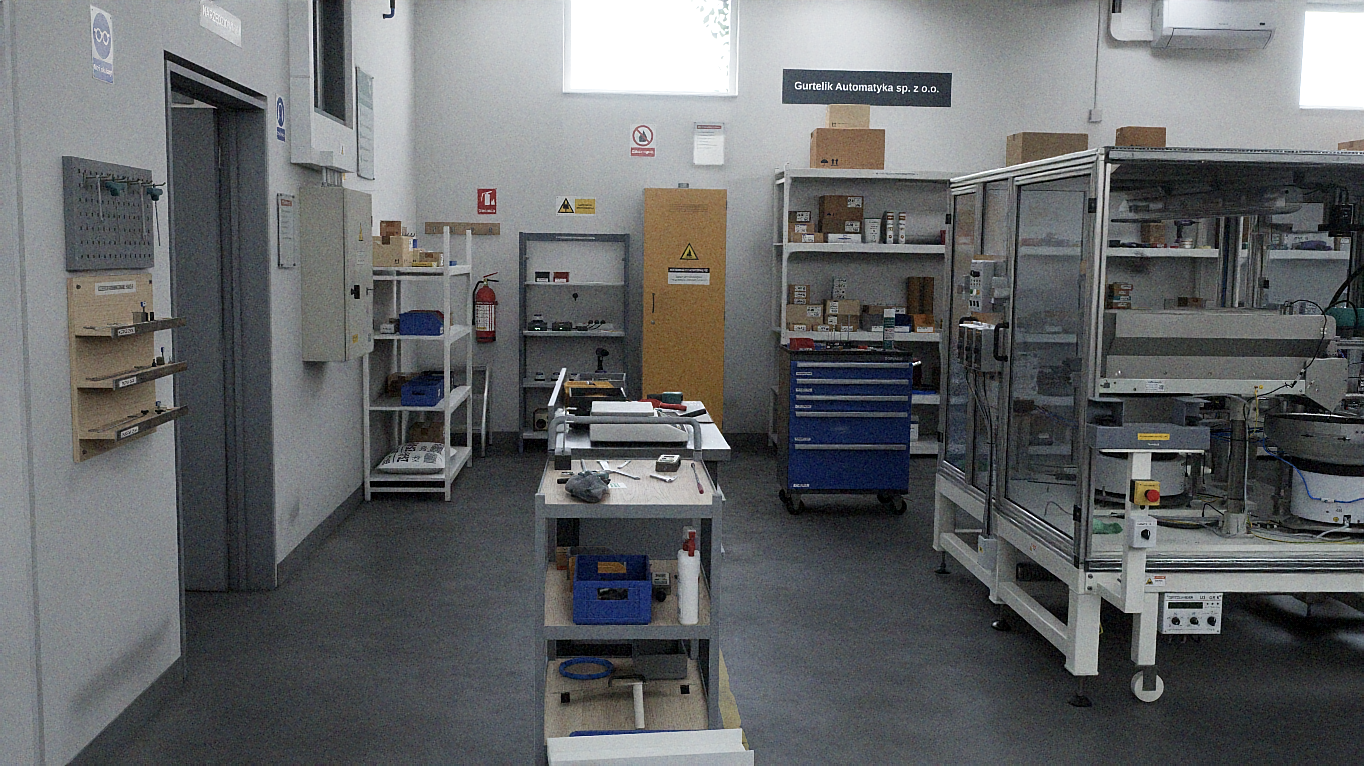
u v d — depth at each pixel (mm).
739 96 9389
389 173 8198
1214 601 4137
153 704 3962
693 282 8997
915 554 6229
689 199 8933
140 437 3801
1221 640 4894
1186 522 4612
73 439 3356
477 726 3902
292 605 5187
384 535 6473
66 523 3325
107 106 3574
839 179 9465
